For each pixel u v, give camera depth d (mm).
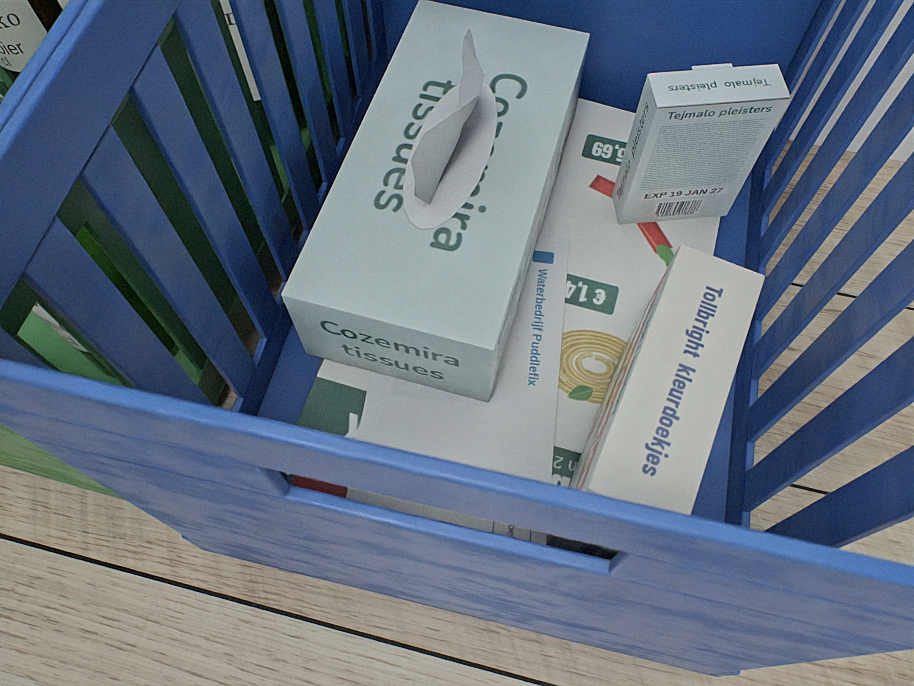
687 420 293
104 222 302
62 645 399
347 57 529
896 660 397
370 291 372
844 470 444
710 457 430
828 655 249
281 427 168
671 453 287
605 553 350
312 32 543
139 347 293
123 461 231
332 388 425
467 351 366
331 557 316
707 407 296
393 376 423
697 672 394
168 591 411
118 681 391
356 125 513
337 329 388
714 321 313
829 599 179
